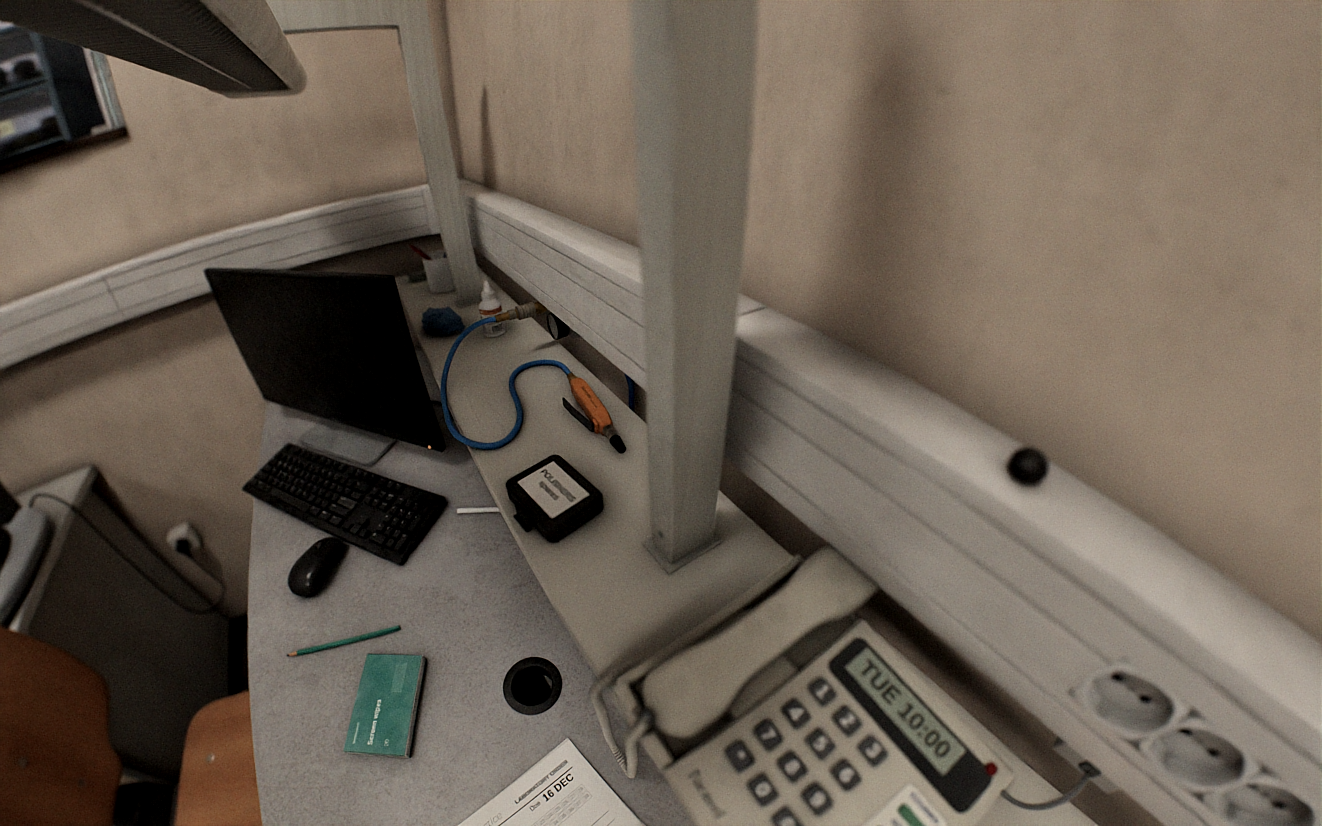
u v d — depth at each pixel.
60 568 0.514
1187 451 0.134
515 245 0.618
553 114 0.516
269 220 0.732
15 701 0.275
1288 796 0.068
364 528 0.618
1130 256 0.137
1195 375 0.125
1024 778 0.207
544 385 0.603
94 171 0.488
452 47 0.773
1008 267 0.186
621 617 0.334
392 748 0.375
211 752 0.525
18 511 0.474
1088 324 0.161
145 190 0.569
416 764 0.377
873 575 0.257
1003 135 0.164
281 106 0.664
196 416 0.824
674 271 0.207
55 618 0.457
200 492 0.897
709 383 0.269
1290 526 0.097
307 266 0.858
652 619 0.333
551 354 0.673
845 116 0.229
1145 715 0.129
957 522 0.197
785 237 0.302
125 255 0.591
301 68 0.473
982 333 0.209
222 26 0.194
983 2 0.143
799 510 0.300
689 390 0.260
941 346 0.233
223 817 0.445
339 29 0.474
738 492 0.460
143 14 0.130
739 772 0.209
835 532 0.276
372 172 0.848
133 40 0.161
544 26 0.459
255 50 0.254
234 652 1.066
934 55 0.173
